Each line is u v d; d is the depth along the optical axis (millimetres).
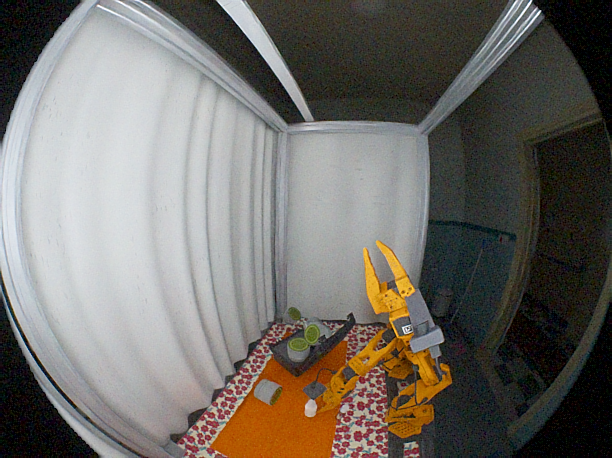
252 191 600
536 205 639
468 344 1101
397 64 1218
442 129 1755
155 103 199
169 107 239
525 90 374
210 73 279
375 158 680
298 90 446
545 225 1118
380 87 1709
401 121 1922
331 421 275
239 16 159
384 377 423
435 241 1938
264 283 705
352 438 211
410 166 650
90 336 89
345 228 749
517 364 465
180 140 282
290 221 804
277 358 506
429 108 1767
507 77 506
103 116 116
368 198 707
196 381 272
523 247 706
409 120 1886
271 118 568
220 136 408
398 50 1013
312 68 1497
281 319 764
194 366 295
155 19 81
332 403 283
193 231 355
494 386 447
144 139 200
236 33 892
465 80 211
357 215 732
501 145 918
